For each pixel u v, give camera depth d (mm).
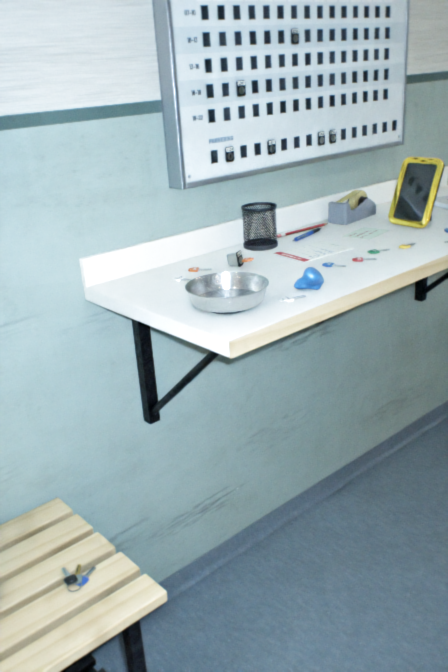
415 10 1850
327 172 1776
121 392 1503
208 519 1806
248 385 1779
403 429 2377
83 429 1459
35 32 1178
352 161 1832
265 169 1560
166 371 1576
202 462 1735
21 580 1206
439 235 1563
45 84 1213
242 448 1826
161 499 1670
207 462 1748
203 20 1349
